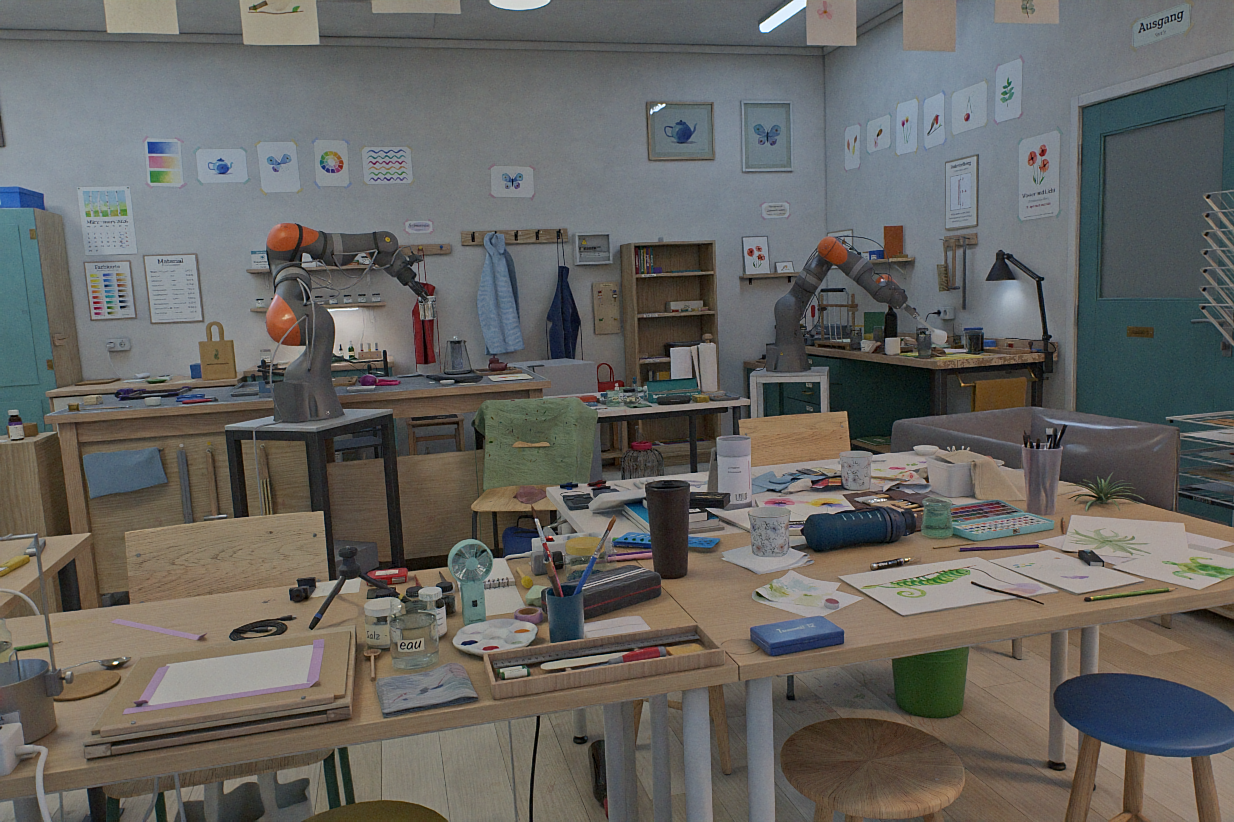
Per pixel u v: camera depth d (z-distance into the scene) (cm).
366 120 597.5
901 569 166.3
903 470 242.1
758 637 134.4
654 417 420.4
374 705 121.3
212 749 111.8
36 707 115.3
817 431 314.7
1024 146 473.7
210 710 114.6
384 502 393.4
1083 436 334.2
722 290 674.1
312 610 160.0
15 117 547.4
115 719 113.3
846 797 145.5
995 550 176.3
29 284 516.7
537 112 624.6
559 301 633.2
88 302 568.6
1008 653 304.3
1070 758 237.3
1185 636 311.5
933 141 549.5
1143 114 400.2
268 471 379.8
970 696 274.6
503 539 370.4
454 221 619.4
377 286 611.9
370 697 123.8
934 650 145.6
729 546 187.3
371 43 590.8
